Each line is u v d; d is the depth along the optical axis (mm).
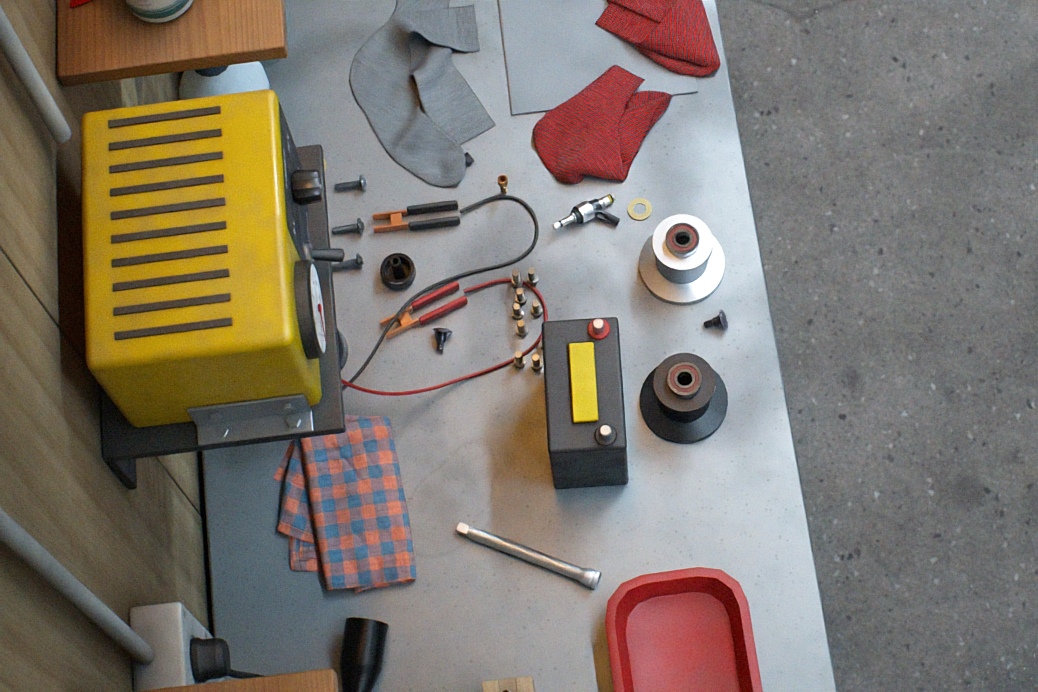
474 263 2104
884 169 3160
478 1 2237
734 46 3247
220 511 1985
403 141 2149
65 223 1578
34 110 1520
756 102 3205
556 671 1926
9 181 1419
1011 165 3167
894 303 3065
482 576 1964
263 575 1958
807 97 3211
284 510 1975
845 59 3241
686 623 1944
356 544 1959
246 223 1519
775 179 3149
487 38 2218
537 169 2152
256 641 1930
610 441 1892
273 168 1540
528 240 2117
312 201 1591
